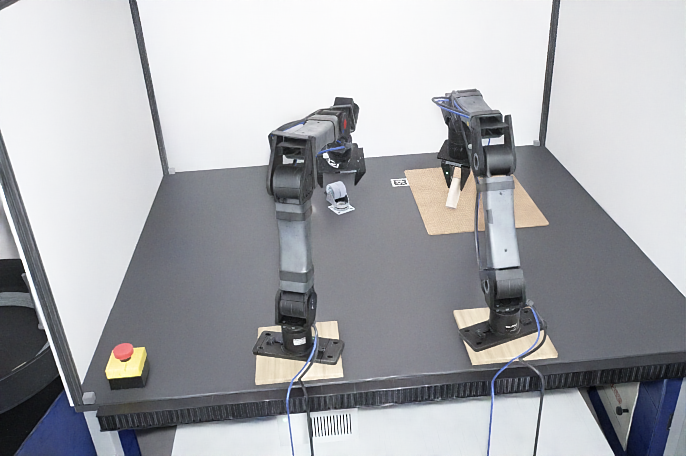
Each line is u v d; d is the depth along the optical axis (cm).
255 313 158.6
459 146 167.1
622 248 176.1
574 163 214.5
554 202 200.9
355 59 220.9
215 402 133.4
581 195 204.0
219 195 216.5
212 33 213.2
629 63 173.3
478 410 218.1
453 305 157.6
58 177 135.8
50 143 133.0
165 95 221.7
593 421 211.5
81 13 158.7
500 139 239.1
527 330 144.5
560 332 146.9
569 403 218.8
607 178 191.6
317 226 194.9
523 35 221.5
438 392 136.3
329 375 136.9
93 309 150.3
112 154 174.6
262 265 177.5
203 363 143.6
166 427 249.8
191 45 214.5
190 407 132.5
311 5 211.5
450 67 224.8
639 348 140.9
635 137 173.3
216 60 217.5
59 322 125.4
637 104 170.9
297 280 135.1
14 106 117.8
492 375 136.3
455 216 195.5
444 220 193.7
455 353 142.4
